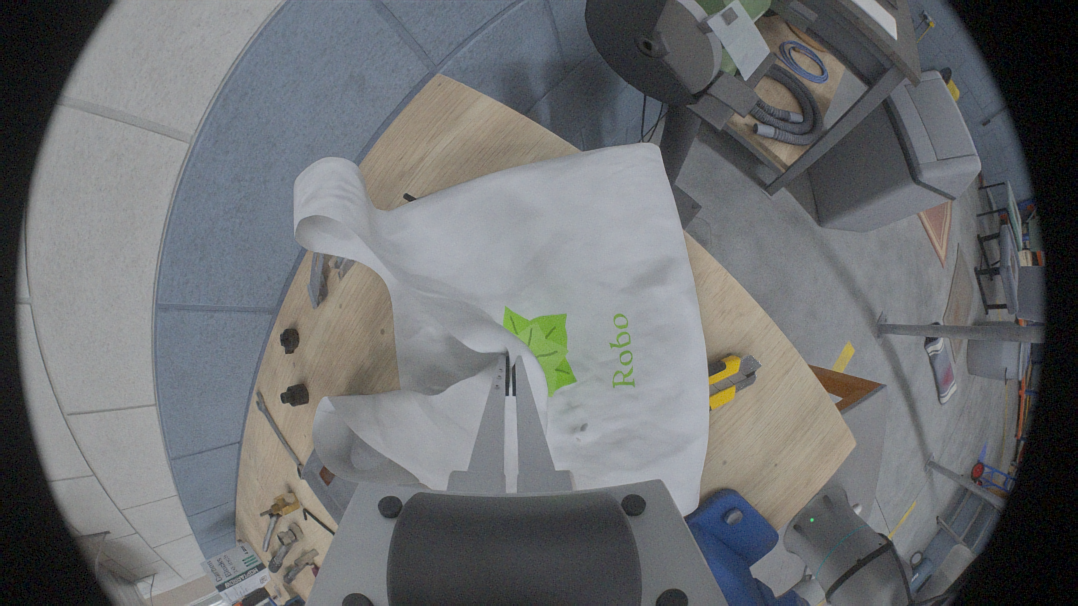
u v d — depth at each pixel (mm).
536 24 344
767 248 951
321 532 361
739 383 204
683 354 189
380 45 229
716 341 225
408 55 266
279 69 162
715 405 206
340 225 293
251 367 388
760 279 959
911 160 272
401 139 320
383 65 254
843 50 243
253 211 250
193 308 230
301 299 361
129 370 134
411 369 299
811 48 651
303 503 372
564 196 222
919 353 615
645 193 205
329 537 354
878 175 445
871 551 106
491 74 384
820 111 686
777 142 765
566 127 658
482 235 259
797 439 194
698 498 203
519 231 250
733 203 993
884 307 737
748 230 976
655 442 192
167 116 85
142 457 159
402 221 252
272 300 361
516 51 373
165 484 221
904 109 225
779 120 722
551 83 493
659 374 197
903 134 269
